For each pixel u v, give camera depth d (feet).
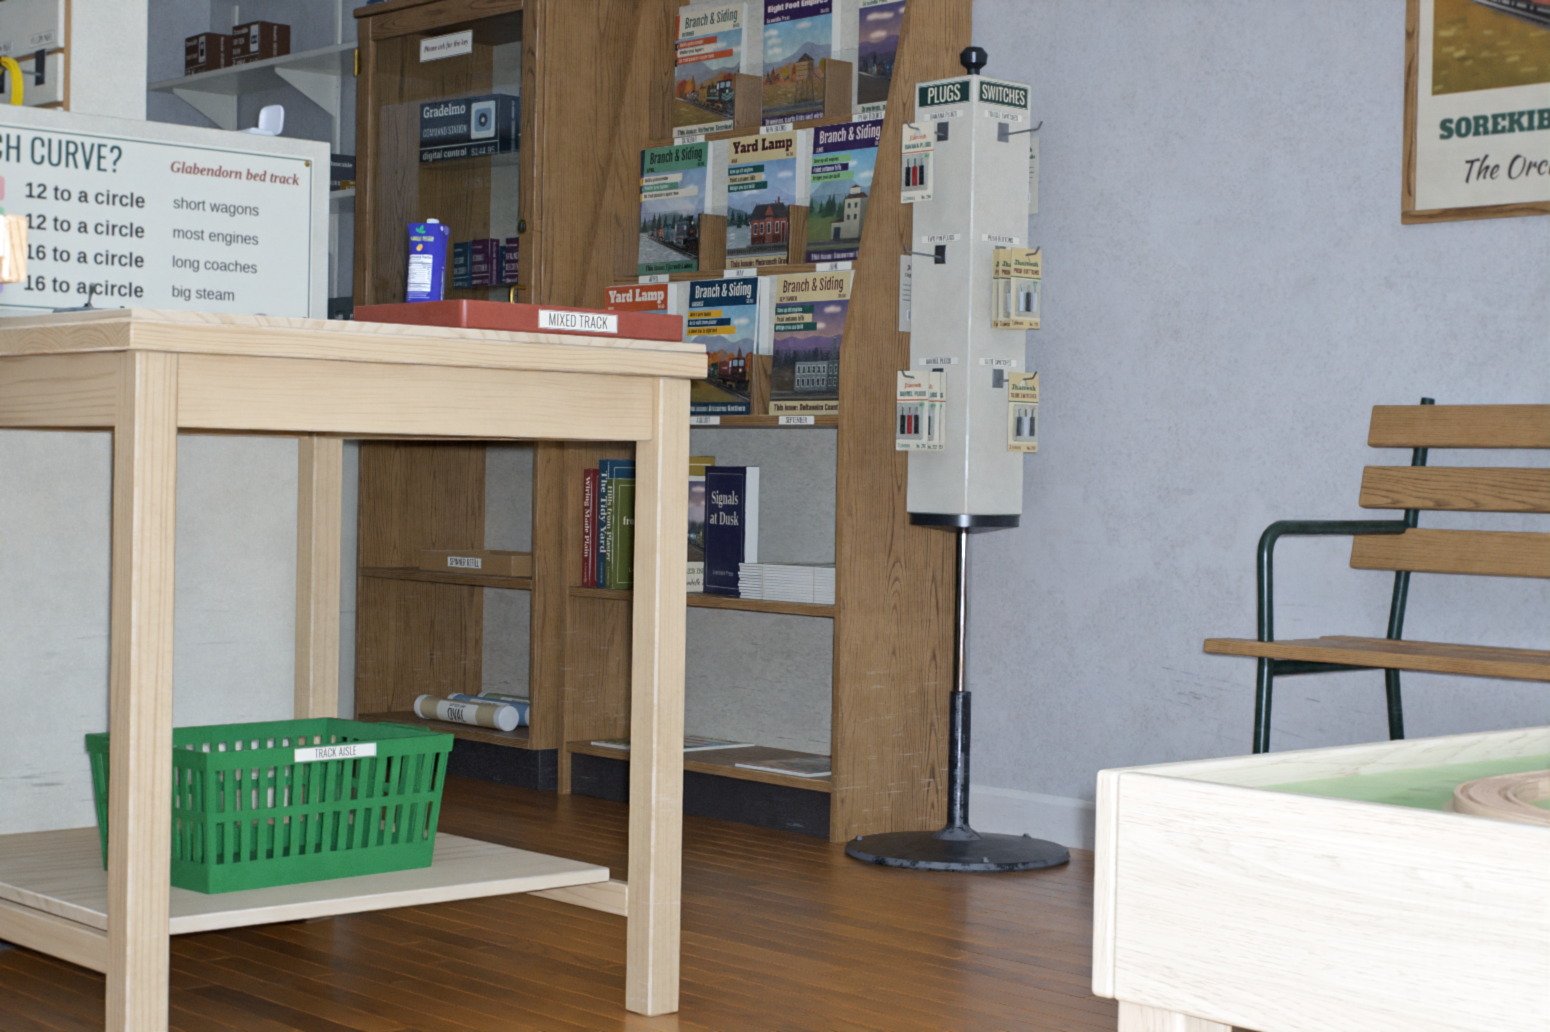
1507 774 6.228
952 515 14.651
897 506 15.697
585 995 10.793
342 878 10.171
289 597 12.523
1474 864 5.130
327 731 11.065
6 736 11.539
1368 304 13.871
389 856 10.344
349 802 10.165
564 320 9.988
